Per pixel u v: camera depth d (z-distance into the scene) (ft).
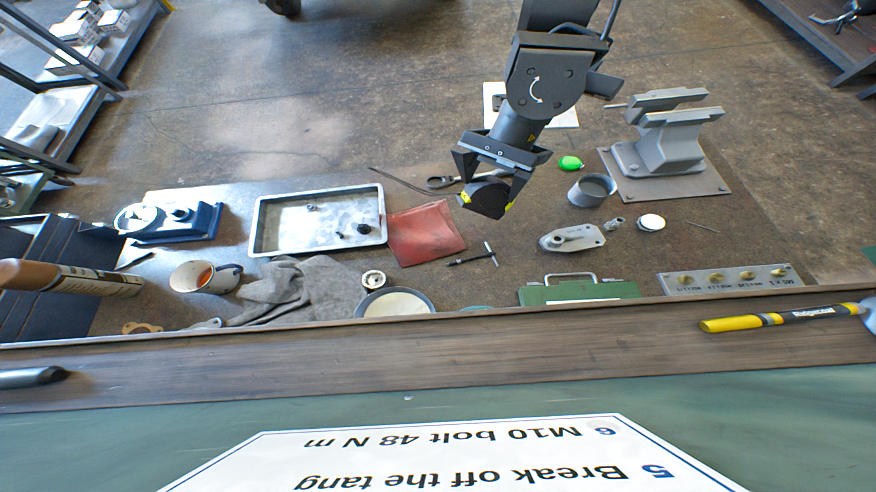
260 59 8.162
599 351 0.962
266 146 6.584
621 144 2.266
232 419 0.768
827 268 4.405
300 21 8.905
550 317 1.023
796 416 0.533
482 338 1.011
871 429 0.463
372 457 0.443
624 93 6.402
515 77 0.789
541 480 0.351
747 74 6.352
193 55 8.542
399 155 6.133
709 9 7.495
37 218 2.265
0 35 10.148
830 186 5.003
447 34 7.957
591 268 1.910
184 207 2.173
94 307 2.409
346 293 1.947
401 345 1.023
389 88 7.137
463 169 1.350
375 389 0.967
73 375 1.070
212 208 2.330
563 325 1.008
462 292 1.909
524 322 1.023
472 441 0.475
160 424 0.769
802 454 0.404
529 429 0.507
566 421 0.532
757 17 7.192
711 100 6.102
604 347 0.966
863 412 0.530
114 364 1.076
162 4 9.571
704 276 1.789
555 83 0.776
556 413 0.639
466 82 7.001
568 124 2.418
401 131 6.444
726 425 0.516
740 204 2.026
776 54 6.555
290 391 0.985
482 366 0.971
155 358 1.074
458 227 2.128
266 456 0.473
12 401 1.047
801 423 0.502
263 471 0.423
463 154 1.221
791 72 6.271
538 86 0.789
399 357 1.005
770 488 0.336
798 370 0.865
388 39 8.083
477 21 8.118
